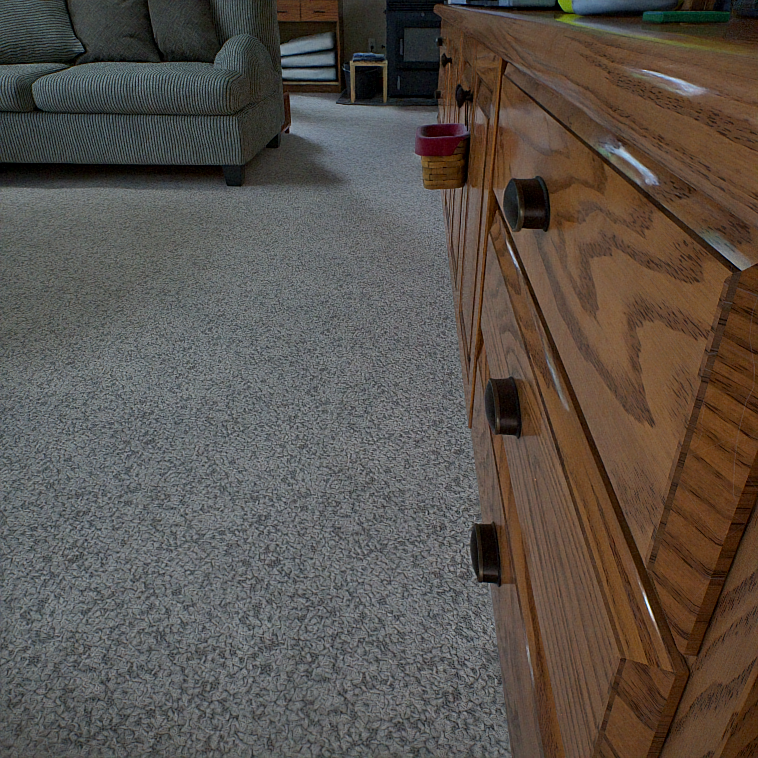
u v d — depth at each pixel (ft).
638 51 0.775
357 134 13.656
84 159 9.565
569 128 1.559
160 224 8.126
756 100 0.489
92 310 5.861
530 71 1.434
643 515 0.991
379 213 8.558
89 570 3.182
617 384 1.130
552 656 1.562
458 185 4.426
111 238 7.643
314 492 3.687
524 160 2.139
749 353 0.741
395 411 4.417
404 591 3.068
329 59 19.376
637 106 0.733
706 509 0.845
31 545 3.329
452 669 2.711
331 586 3.094
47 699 2.596
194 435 4.172
